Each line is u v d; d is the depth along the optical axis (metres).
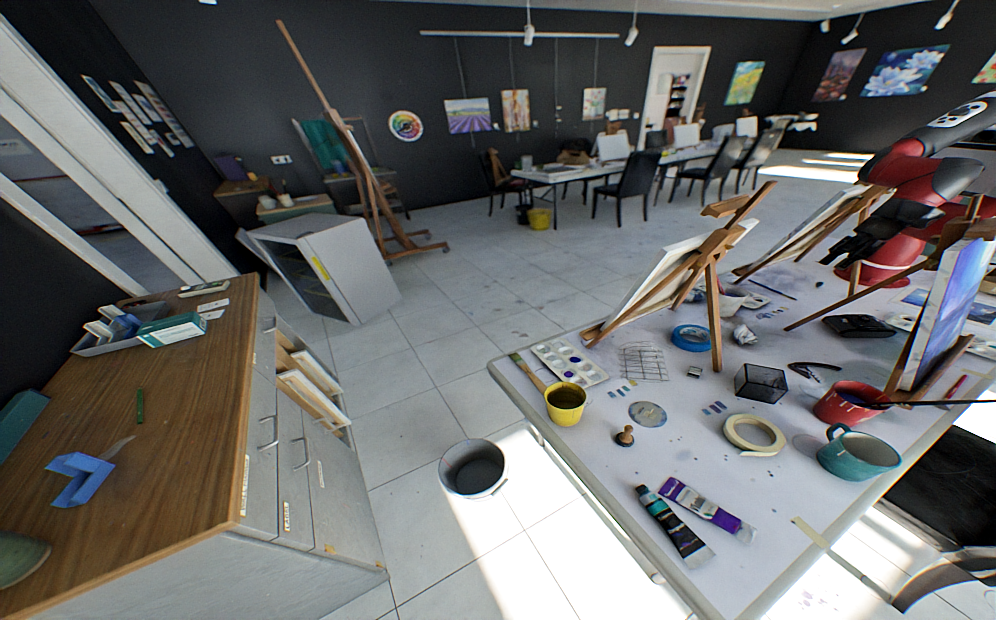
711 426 0.733
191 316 0.929
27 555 0.442
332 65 3.534
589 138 5.580
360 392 1.758
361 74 3.691
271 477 0.695
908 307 1.064
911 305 1.072
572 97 4.995
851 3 5.065
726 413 0.760
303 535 0.691
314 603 0.875
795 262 1.382
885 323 1.002
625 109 5.556
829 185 4.692
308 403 1.226
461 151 4.726
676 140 3.944
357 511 1.029
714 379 0.851
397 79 3.869
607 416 0.773
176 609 0.589
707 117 6.542
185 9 2.875
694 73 5.854
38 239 1.001
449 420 1.563
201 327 0.935
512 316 2.298
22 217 0.990
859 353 0.899
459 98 4.294
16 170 4.262
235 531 0.545
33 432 0.664
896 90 5.844
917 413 0.727
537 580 1.019
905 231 1.002
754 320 1.056
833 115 6.672
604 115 5.441
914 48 5.508
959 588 0.942
